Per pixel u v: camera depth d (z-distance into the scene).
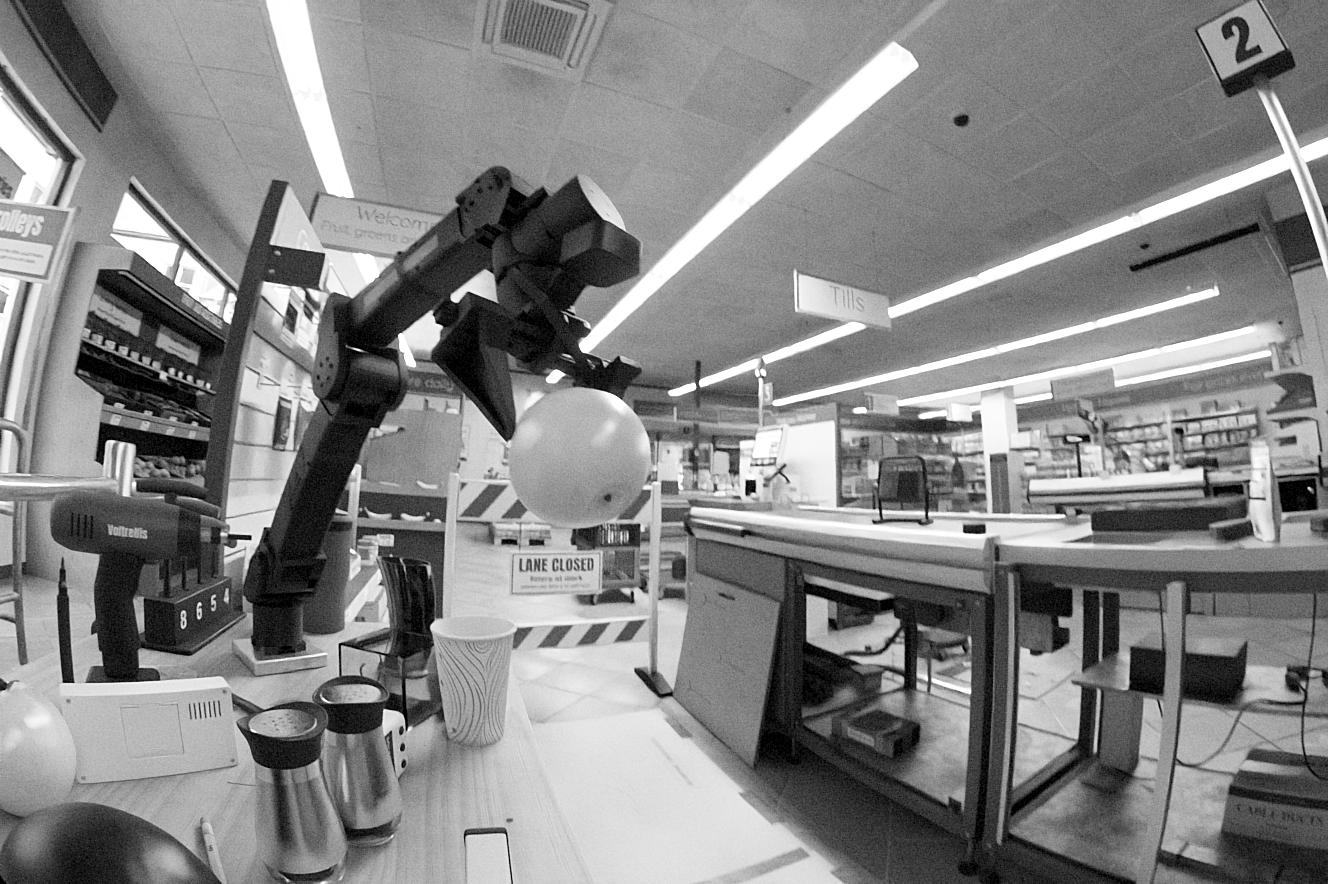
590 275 0.368
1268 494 0.667
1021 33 2.261
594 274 0.367
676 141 3.271
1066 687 1.914
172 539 0.300
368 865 0.191
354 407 0.481
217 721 0.236
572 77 2.628
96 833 0.055
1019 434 10.416
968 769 0.972
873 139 3.220
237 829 0.173
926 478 1.691
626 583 3.856
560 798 1.227
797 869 0.963
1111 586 0.845
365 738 0.234
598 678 2.254
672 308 6.569
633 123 3.081
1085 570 0.898
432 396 9.300
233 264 4.383
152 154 2.576
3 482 0.234
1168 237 4.240
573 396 0.295
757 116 3.030
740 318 6.959
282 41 1.755
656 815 1.191
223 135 2.683
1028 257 4.138
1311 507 2.065
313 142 2.507
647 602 3.900
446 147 3.200
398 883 0.185
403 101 2.710
